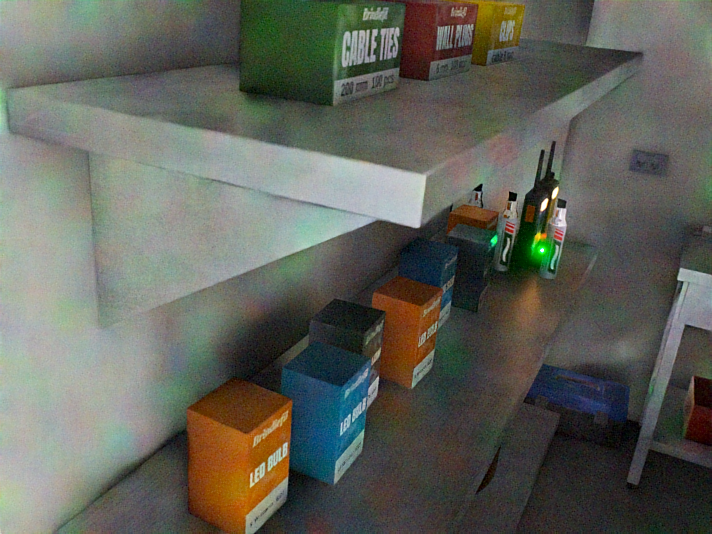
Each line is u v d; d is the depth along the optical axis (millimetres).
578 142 2645
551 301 1165
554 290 1209
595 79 824
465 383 904
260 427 595
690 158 2496
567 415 2728
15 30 470
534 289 1206
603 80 883
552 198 1358
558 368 2879
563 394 2708
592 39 2513
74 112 449
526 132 549
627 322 2779
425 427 808
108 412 649
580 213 2725
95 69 539
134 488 676
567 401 2708
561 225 1216
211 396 627
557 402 2724
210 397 625
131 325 649
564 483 2491
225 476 610
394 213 372
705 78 2398
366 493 698
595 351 2874
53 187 530
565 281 1251
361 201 379
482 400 871
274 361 914
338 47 496
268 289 864
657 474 2584
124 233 559
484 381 913
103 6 531
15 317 527
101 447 652
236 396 630
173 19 602
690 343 2699
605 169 2633
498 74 783
